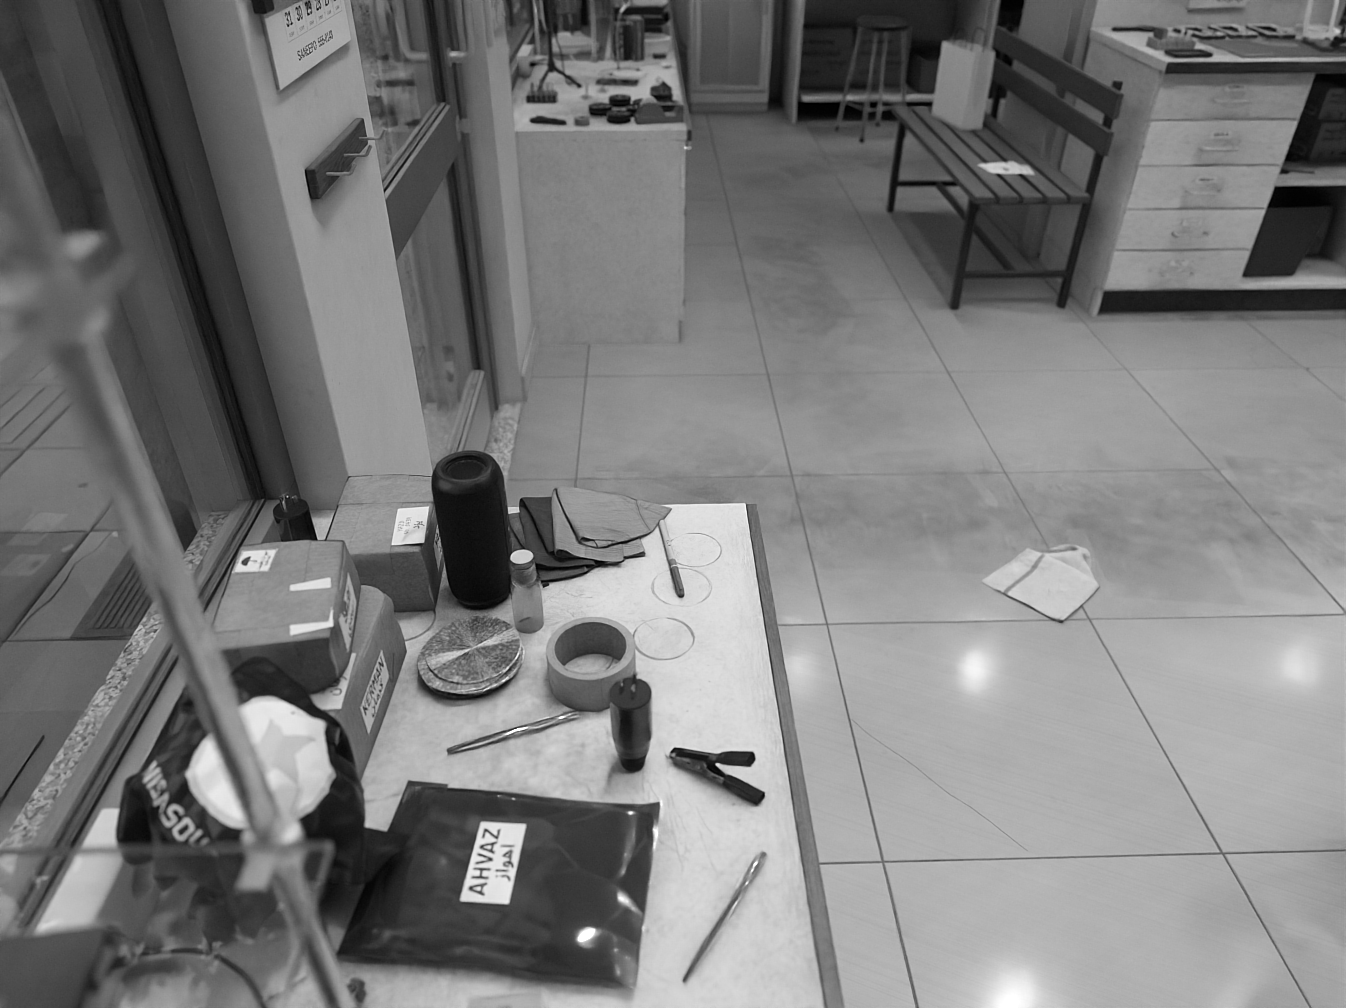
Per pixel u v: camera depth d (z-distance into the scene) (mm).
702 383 3059
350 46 1269
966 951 1506
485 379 2722
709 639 1063
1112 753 1832
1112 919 1551
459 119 2404
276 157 1009
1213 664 2027
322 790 719
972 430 2819
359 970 754
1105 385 3049
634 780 905
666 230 3064
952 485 2582
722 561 1177
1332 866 1631
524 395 2945
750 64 5838
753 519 1249
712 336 3343
